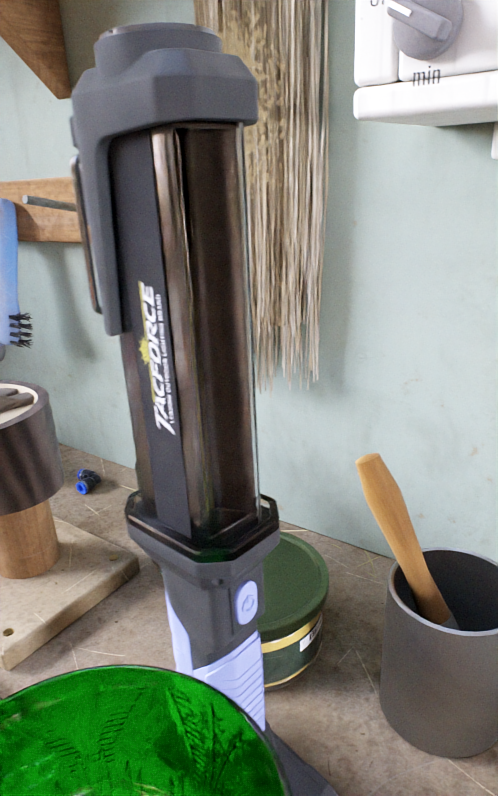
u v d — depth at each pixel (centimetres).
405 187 36.0
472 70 22.9
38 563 45.0
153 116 15.0
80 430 67.8
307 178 37.6
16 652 38.6
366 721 33.8
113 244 18.6
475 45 22.5
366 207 38.0
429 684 29.6
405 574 31.8
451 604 35.1
